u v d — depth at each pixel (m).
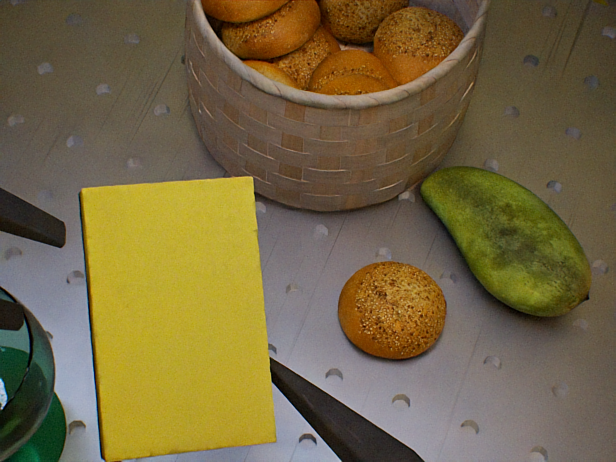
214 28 1.042
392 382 0.925
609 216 0.986
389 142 0.899
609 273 0.966
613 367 0.933
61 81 1.029
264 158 0.925
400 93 0.857
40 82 1.028
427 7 1.045
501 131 1.017
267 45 0.963
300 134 0.886
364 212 0.984
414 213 0.984
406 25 0.969
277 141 0.902
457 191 0.946
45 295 0.949
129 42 1.061
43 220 0.653
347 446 0.643
